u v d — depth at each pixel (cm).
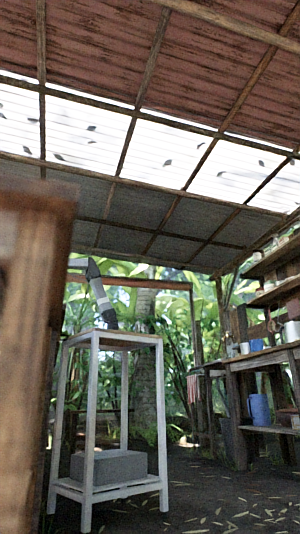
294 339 217.2
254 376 327.6
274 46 173.3
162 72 193.2
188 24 168.1
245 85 196.2
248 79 194.0
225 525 129.5
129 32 174.1
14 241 41.3
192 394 330.1
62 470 250.4
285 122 220.8
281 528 125.1
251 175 270.7
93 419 135.0
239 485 191.8
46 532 126.8
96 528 129.7
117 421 432.6
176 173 271.7
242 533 121.2
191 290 418.1
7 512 29.8
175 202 305.0
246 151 246.5
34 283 38.9
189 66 189.4
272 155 250.0
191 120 222.4
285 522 131.2
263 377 556.6
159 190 281.0
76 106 217.5
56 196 41.1
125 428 175.5
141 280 400.2
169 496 172.4
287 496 167.1
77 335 160.9
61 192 41.5
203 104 212.5
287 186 279.9
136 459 146.1
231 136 225.6
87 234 375.4
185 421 477.7
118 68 193.0
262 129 226.7
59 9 165.7
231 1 158.1
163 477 145.5
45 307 38.2
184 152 250.2
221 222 339.9
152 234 366.5
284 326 240.8
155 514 144.6
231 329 377.9
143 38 176.2
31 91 199.6
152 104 213.5
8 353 35.1
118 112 209.6
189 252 404.0
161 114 219.0
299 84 196.5
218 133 223.4
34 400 34.1
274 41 165.6
